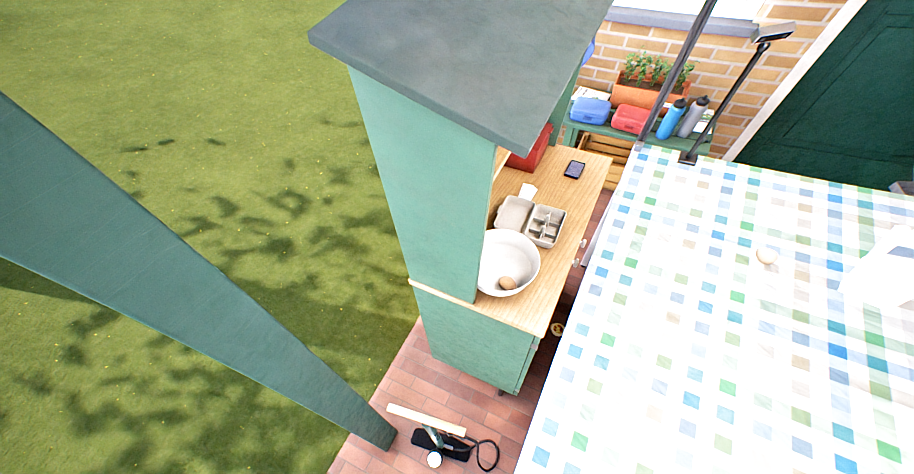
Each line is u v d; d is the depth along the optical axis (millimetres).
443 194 720
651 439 891
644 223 1242
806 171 2333
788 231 1204
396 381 1823
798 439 890
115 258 399
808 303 1070
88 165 355
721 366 980
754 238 1194
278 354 692
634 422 912
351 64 532
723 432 898
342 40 532
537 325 1029
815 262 1140
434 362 1868
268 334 646
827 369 973
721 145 2292
